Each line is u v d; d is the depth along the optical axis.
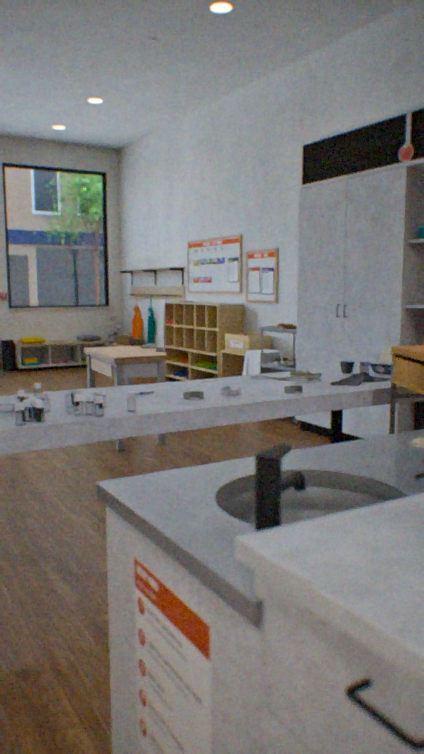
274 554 0.802
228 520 1.152
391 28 5.321
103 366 5.264
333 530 0.880
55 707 1.956
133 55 6.264
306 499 1.479
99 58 6.344
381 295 4.729
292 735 0.818
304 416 5.636
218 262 7.993
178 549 1.046
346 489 1.448
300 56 6.301
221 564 0.969
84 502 3.826
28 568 2.926
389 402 3.348
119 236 10.741
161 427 2.683
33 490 4.056
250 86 7.143
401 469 1.473
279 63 6.497
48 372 9.742
